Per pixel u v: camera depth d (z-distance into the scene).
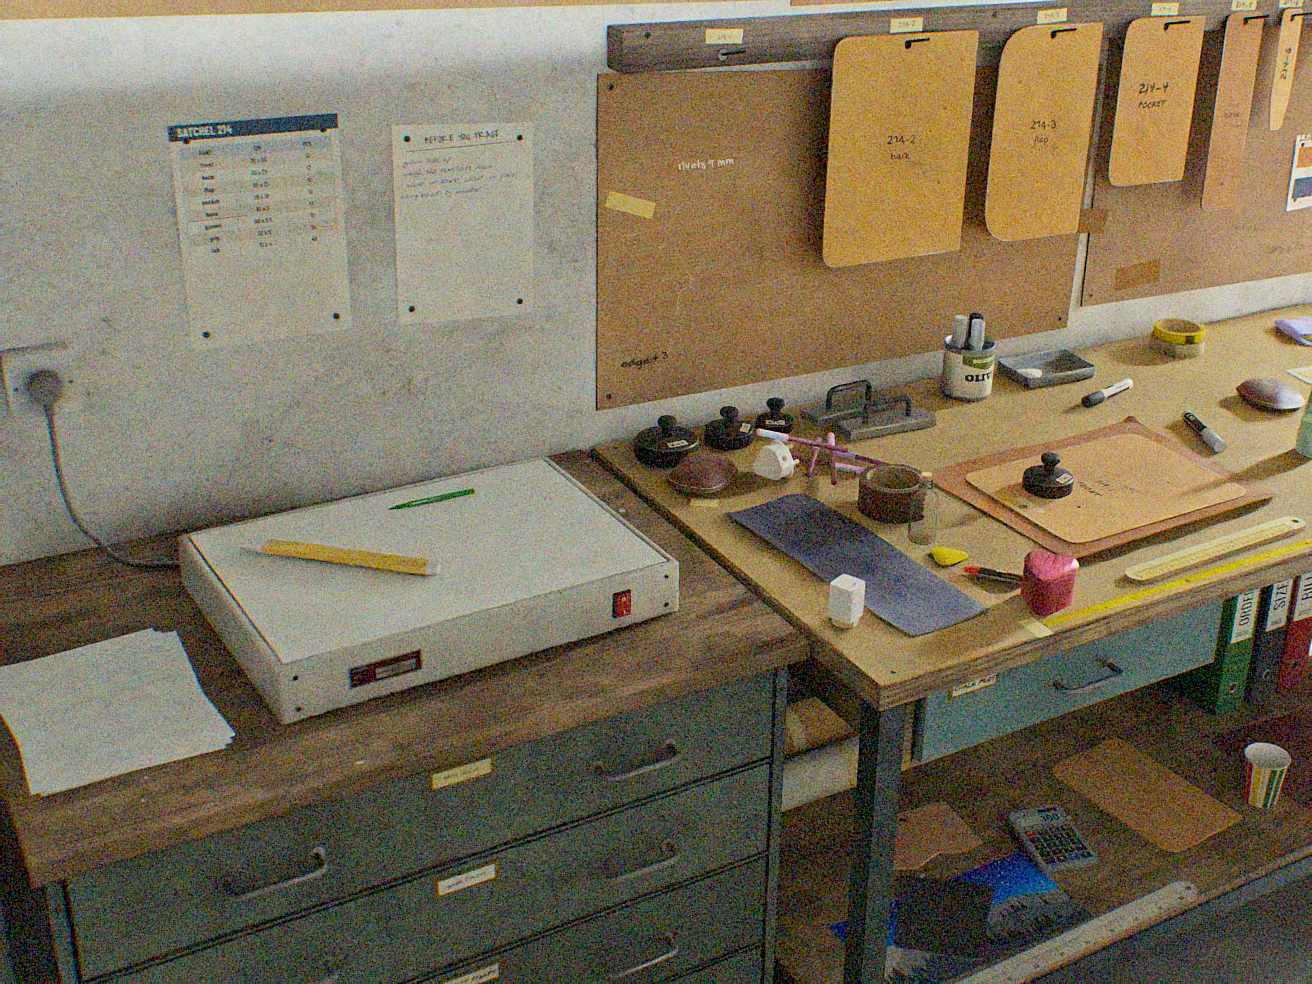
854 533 2.333
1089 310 3.084
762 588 2.182
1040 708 2.214
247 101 2.107
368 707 1.877
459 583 1.996
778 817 2.188
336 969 1.880
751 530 2.317
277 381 2.263
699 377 2.642
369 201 2.243
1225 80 2.979
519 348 2.451
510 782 1.921
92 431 2.149
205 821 1.685
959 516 2.407
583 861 2.027
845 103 2.543
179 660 1.939
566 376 2.512
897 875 2.632
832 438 2.586
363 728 1.839
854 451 2.596
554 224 2.409
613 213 2.450
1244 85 3.011
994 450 2.630
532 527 2.139
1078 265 3.026
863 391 2.850
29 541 2.155
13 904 2.073
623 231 2.470
